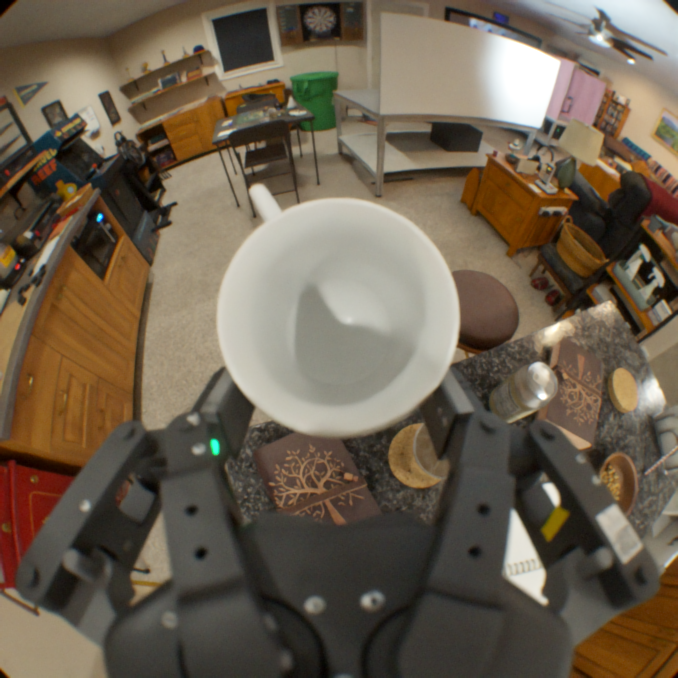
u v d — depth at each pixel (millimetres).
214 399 76
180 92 2341
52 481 604
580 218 1391
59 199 977
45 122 808
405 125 3248
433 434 88
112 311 1259
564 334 460
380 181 2050
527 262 1772
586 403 340
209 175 2718
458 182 2332
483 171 1787
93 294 1095
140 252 1804
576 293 1298
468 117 1588
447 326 87
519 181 1373
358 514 306
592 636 401
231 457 80
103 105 1514
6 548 249
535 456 57
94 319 1080
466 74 1233
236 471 379
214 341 1563
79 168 1073
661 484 264
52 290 778
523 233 1574
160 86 2015
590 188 1262
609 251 1370
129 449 53
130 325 1436
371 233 97
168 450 55
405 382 95
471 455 56
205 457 55
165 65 1772
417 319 110
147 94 2021
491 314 792
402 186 2276
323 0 1682
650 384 378
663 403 349
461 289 840
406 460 372
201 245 2022
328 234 102
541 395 292
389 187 2269
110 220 1328
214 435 69
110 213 1289
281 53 2321
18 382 527
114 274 1319
